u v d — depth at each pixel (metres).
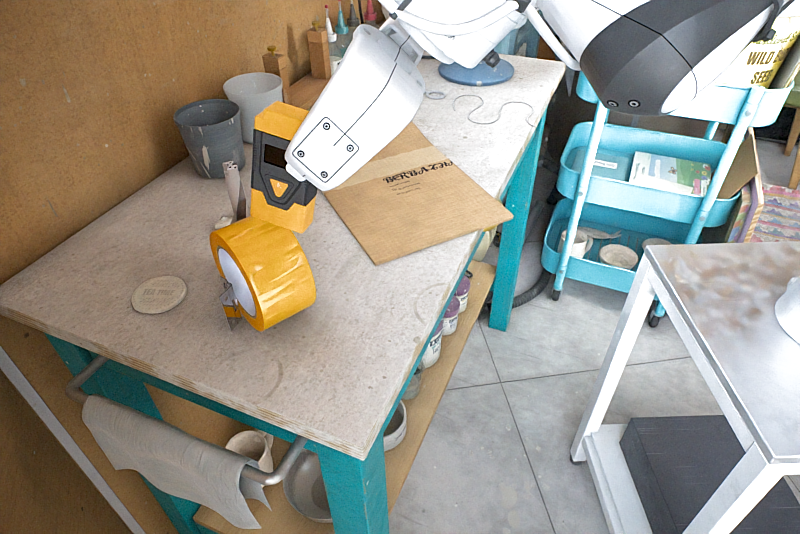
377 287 0.620
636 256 1.638
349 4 1.219
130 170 0.772
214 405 0.626
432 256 0.661
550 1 0.364
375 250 0.665
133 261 0.661
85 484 0.831
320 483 1.042
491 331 1.634
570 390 1.466
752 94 1.130
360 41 0.319
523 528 1.188
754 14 0.309
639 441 1.077
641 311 0.945
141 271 0.647
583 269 1.605
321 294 0.612
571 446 1.294
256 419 0.603
